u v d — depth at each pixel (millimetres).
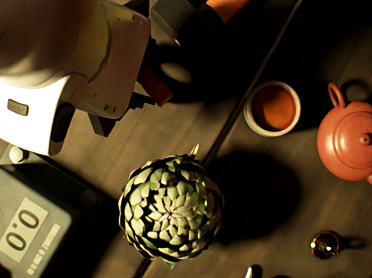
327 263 657
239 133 677
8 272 593
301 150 673
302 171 670
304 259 658
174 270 661
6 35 332
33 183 633
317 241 653
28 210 600
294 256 659
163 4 654
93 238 667
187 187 555
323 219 663
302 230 662
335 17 690
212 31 650
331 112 640
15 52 348
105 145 679
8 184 604
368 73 681
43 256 594
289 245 661
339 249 659
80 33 403
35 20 350
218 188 577
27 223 598
